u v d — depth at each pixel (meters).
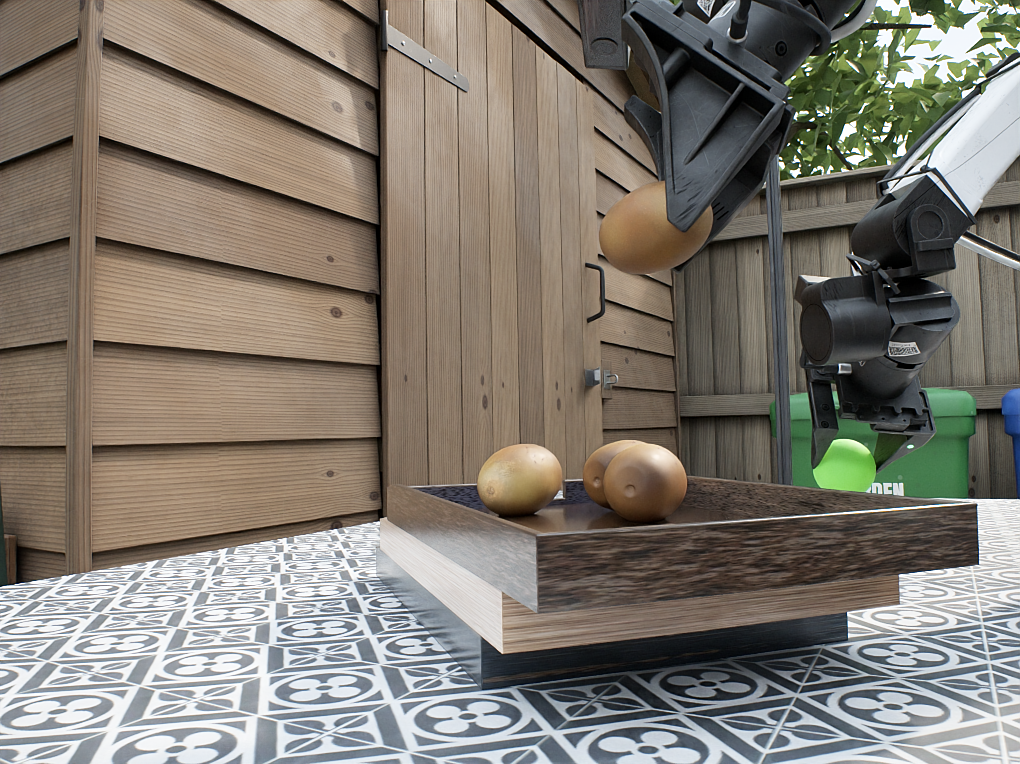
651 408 2.398
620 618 0.349
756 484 0.502
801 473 2.003
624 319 2.243
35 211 0.902
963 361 2.360
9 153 0.935
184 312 0.964
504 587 0.320
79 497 0.826
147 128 0.926
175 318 0.952
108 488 0.867
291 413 1.112
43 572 0.869
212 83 1.011
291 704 0.354
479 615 0.364
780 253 1.268
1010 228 2.313
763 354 2.659
